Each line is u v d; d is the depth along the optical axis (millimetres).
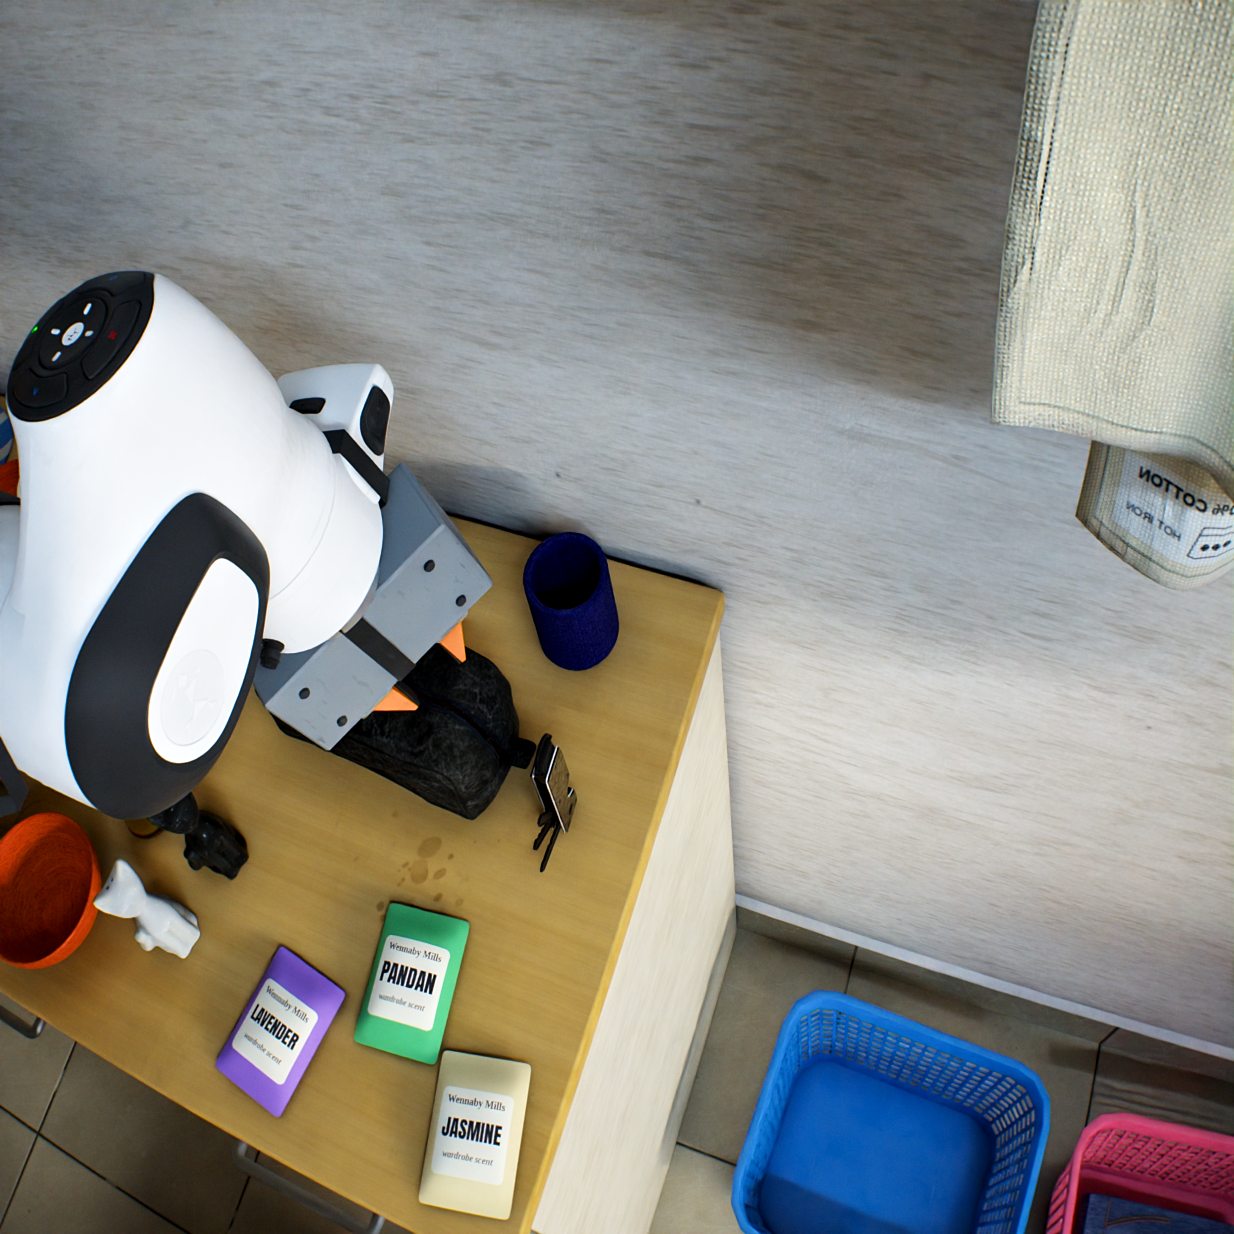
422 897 870
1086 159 191
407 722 842
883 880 1352
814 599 940
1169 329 217
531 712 931
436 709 842
